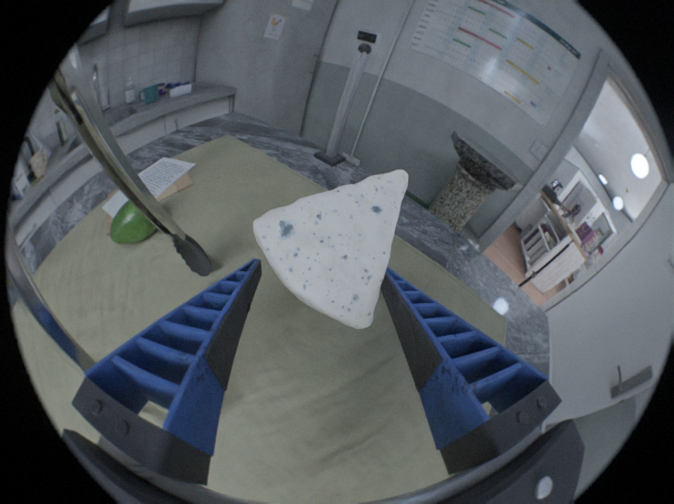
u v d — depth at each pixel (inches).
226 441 4.57
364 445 5.96
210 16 15.27
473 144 19.70
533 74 15.67
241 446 4.66
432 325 3.00
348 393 7.47
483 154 17.59
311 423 6.23
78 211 6.32
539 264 71.86
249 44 20.87
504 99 23.50
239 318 3.04
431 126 36.41
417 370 2.69
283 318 8.86
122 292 6.15
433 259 14.22
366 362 8.59
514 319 12.95
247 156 15.95
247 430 5.24
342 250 4.30
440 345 2.41
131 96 15.81
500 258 80.78
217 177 13.30
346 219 4.49
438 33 20.98
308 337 8.66
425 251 14.49
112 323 4.98
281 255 4.00
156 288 7.28
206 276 8.73
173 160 13.04
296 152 18.32
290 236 4.13
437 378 2.21
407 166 45.49
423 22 20.40
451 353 2.73
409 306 3.39
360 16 24.40
